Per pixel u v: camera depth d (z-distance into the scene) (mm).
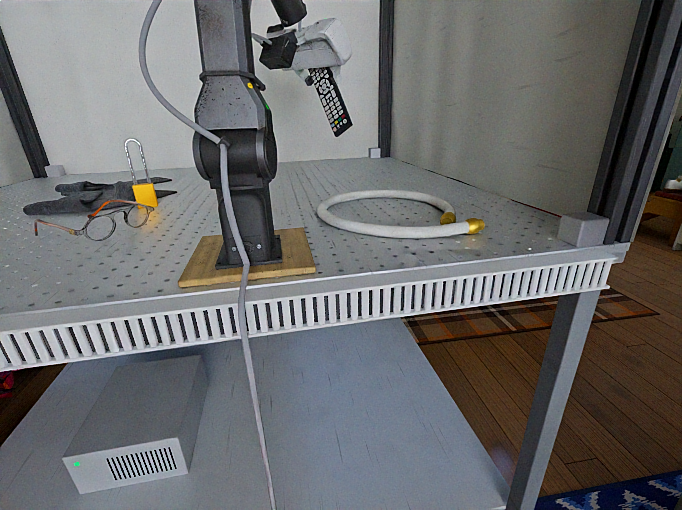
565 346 526
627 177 415
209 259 427
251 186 396
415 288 386
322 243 491
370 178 947
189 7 1097
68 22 1052
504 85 666
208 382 1101
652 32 377
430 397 1013
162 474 807
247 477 808
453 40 830
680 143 3642
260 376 1119
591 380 1360
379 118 1316
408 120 1153
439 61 912
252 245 391
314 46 700
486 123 736
